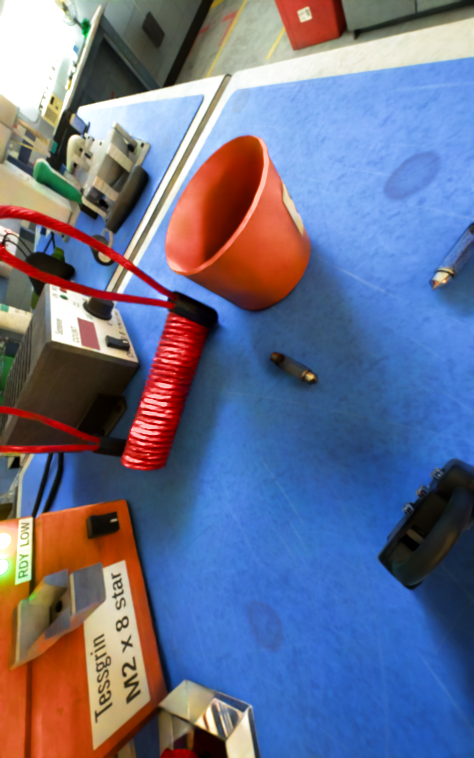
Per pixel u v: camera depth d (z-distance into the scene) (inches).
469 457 3.33
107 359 8.83
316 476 4.60
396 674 3.36
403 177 4.70
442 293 3.92
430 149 4.49
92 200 16.61
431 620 3.25
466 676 2.96
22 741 4.05
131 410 9.79
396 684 3.34
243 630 4.89
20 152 29.09
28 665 4.66
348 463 4.29
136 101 20.52
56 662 4.86
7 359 75.02
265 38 72.89
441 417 3.61
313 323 5.31
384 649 3.49
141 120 17.94
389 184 4.85
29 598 4.94
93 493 10.44
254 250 4.46
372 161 5.20
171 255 5.64
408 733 3.17
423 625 3.29
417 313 4.08
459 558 3.20
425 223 4.29
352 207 5.28
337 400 4.64
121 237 15.26
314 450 4.72
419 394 3.84
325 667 3.89
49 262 19.70
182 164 12.14
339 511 4.22
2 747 3.92
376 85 5.52
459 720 2.93
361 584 3.81
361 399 4.37
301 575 4.41
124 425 9.91
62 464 13.31
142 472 8.37
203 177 5.50
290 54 63.23
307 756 3.80
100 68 105.78
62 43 97.50
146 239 12.72
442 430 3.57
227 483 5.92
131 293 12.32
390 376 4.15
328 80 6.52
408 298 4.22
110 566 6.58
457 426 3.48
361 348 4.55
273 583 4.70
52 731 4.28
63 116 49.11
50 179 18.24
